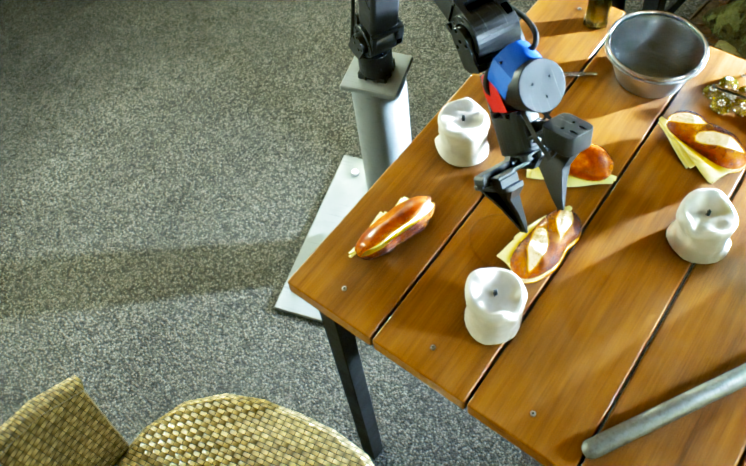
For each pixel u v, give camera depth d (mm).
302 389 1696
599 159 1071
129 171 2099
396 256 1042
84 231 1987
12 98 2296
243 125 2177
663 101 1182
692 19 2313
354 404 1359
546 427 892
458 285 1010
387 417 1647
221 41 2393
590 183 1086
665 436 877
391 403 1665
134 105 2249
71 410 1120
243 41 2388
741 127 1142
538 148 959
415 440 1614
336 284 1021
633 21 1217
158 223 1989
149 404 1696
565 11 1316
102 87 2302
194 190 2047
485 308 912
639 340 950
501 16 923
